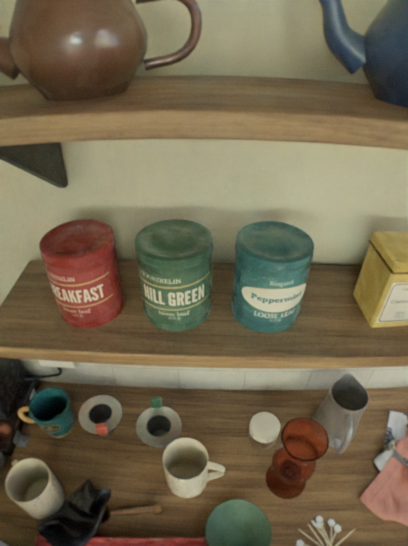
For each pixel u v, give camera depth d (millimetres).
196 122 269
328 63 414
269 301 440
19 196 542
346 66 324
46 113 270
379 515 595
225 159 502
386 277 434
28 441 714
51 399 740
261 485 655
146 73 429
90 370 804
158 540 552
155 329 482
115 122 270
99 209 557
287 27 390
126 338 468
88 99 308
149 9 382
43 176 434
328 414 683
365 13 375
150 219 567
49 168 448
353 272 582
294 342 464
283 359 446
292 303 451
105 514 605
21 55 269
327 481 656
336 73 421
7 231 584
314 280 565
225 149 492
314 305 519
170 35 400
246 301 458
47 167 442
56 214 563
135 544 563
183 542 564
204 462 651
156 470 679
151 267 420
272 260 405
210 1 375
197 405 801
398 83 290
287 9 378
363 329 480
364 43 303
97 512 582
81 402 799
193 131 274
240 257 432
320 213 551
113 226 576
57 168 474
